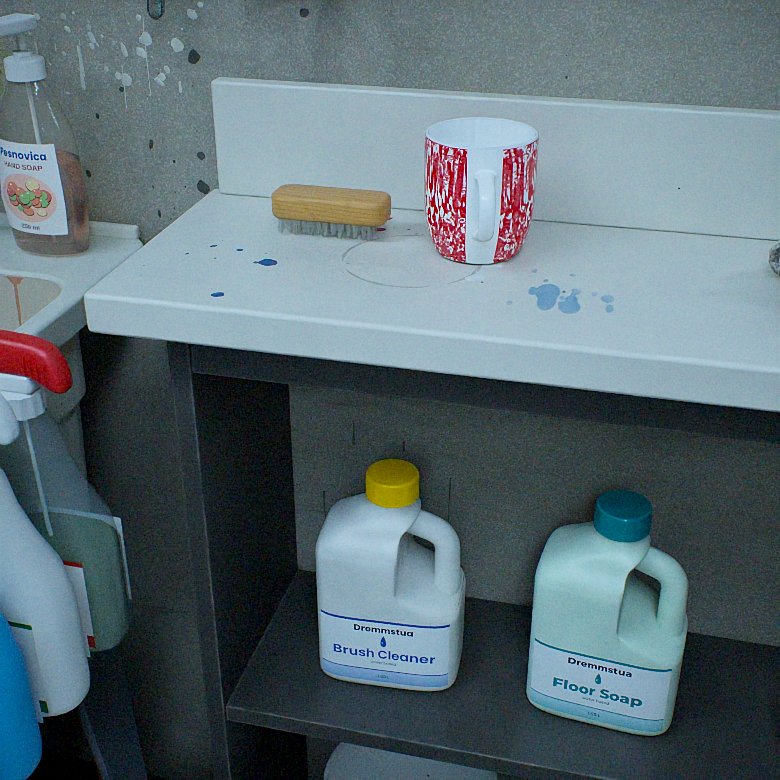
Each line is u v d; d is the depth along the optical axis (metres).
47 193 0.949
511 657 1.067
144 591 1.265
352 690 1.028
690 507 1.036
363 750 1.210
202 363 0.838
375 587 0.972
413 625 0.985
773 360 0.697
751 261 0.844
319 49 0.920
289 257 0.851
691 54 0.850
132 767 1.192
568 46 0.870
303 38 0.919
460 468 1.079
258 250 0.864
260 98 0.932
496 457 1.063
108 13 0.952
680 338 0.725
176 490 1.183
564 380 0.727
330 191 0.880
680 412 0.758
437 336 0.736
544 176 0.903
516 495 1.078
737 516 1.028
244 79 0.941
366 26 0.902
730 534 1.039
